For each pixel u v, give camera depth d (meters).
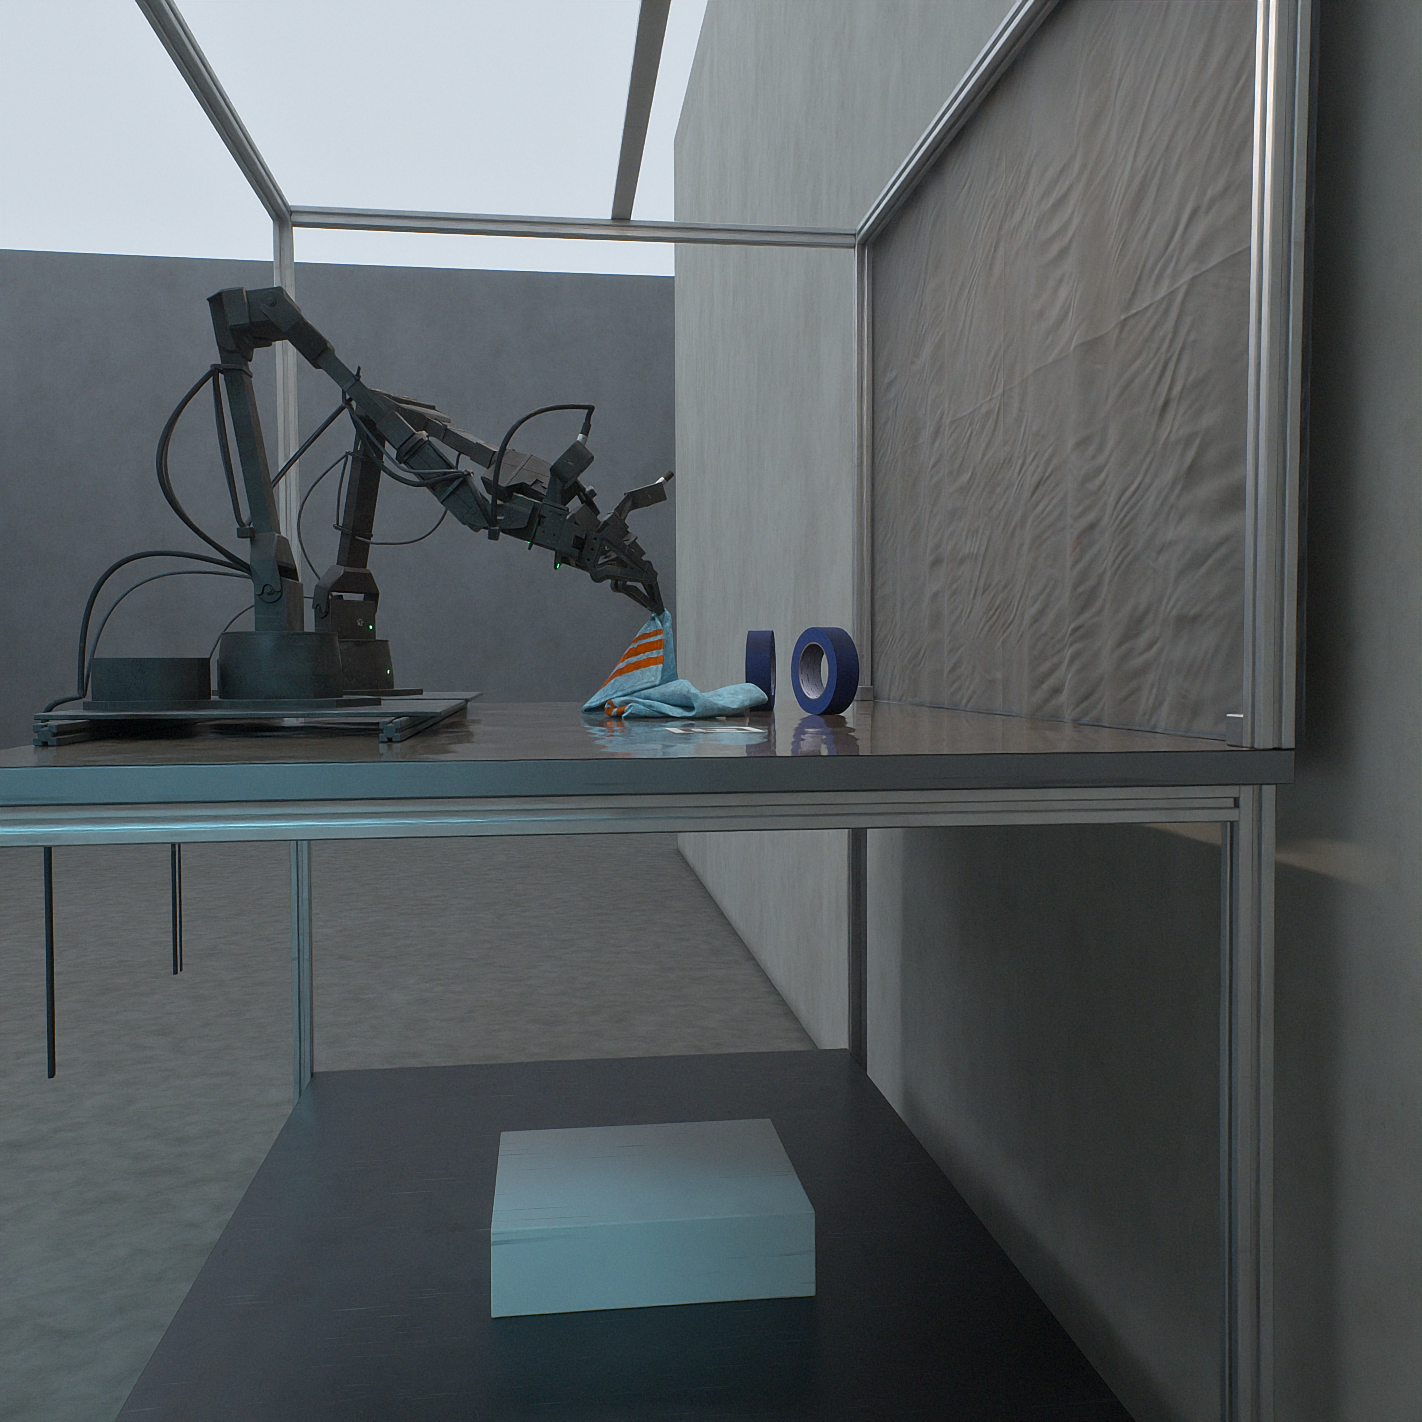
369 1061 3.239
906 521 2.276
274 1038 3.445
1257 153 1.087
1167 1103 1.451
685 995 3.855
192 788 0.980
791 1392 1.357
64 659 8.650
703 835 5.740
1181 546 1.288
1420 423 1.026
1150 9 1.361
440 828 1.014
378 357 8.823
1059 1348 1.443
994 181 1.821
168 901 5.441
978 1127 2.089
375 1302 1.552
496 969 4.194
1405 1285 1.058
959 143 1.974
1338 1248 1.145
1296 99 1.067
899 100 2.497
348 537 1.925
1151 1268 1.497
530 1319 1.508
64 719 1.280
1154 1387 1.496
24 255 8.526
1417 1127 1.039
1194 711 1.267
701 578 5.724
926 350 2.159
